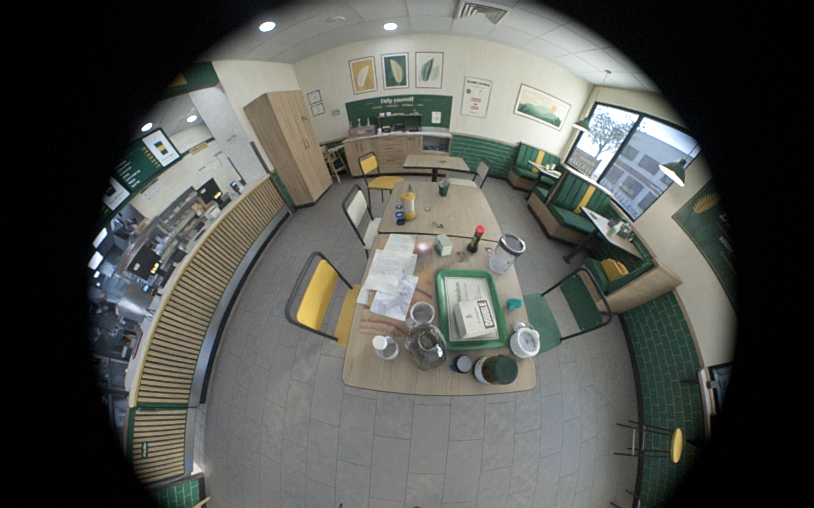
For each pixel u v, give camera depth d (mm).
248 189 1276
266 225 1813
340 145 2282
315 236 1922
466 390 454
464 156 2564
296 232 2017
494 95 1290
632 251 877
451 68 1004
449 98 1504
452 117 1842
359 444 898
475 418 978
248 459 677
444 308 578
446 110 1723
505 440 870
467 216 854
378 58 873
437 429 956
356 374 482
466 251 717
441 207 896
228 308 1366
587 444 691
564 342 1193
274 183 1681
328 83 1149
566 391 979
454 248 725
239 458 655
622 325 1182
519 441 849
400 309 583
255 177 1483
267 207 1721
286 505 530
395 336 541
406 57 878
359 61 883
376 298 601
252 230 1564
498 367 339
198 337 894
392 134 1957
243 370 1090
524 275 1560
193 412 631
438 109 1723
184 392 599
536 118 1409
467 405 1029
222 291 1242
